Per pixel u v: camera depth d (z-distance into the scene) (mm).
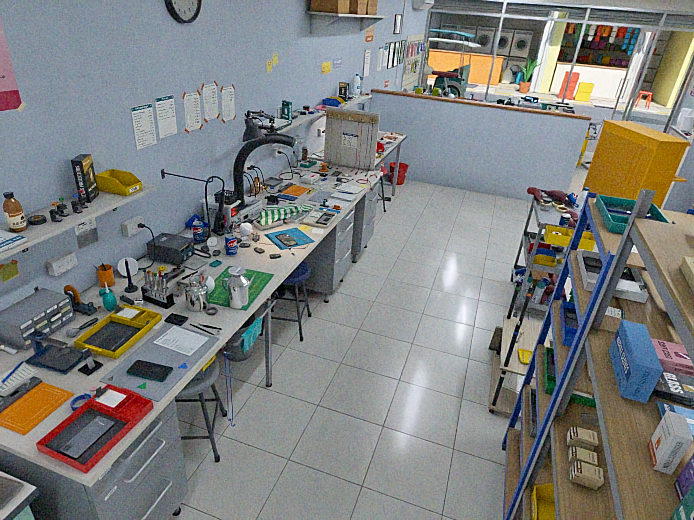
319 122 4685
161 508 1865
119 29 2120
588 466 1381
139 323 2006
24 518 1373
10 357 1814
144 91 2348
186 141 2751
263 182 3540
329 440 2517
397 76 7418
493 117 5812
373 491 2269
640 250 1136
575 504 1320
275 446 2458
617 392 1192
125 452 1562
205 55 2745
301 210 3199
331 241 3391
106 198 2083
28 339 1851
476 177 6209
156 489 1798
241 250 2722
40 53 1794
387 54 6561
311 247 2825
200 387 2140
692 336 797
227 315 2155
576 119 5518
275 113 3644
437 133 6126
